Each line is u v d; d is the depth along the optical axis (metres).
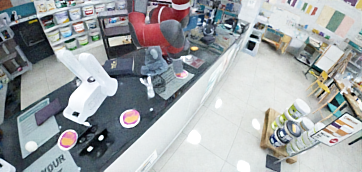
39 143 0.328
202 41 1.333
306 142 0.996
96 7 2.461
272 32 4.697
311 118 1.934
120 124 0.495
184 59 0.977
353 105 1.317
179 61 0.551
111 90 0.554
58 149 0.342
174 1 0.571
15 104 1.205
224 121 1.736
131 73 0.764
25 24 1.511
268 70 3.187
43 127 0.382
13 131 0.311
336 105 2.007
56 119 0.431
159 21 0.725
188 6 0.611
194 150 1.366
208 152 1.362
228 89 2.299
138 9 0.380
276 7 4.335
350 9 2.448
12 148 0.264
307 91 2.706
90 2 2.266
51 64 2.121
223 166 1.240
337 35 3.203
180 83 0.754
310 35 4.020
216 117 1.777
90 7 2.297
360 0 2.040
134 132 0.480
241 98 2.155
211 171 1.189
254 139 1.538
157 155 1.103
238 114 1.864
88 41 2.839
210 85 1.664
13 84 1.462
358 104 1.378
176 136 1.419
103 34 1.906
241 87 2.402
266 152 1.388
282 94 2.423
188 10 0.636
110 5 2.700
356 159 1.145
